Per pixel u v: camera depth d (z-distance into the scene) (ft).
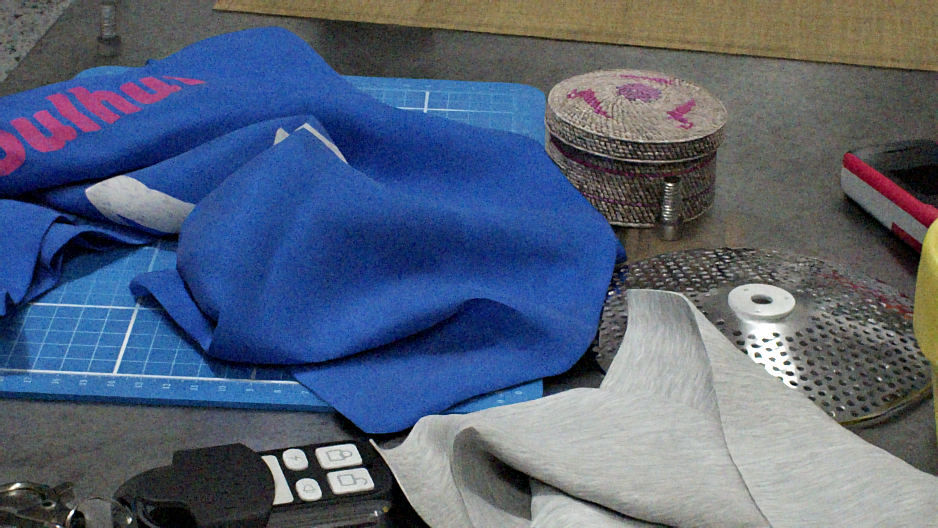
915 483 2.399
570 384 2.729
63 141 3.006
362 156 3.129
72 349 2.747
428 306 2.724
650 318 2.767
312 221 2.757
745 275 2.902
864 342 2.774
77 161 3.003
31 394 2.657
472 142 3.147
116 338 2.774
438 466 2.546
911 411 2.699
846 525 2.365
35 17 11.643
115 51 3.586
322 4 3.809
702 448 2.535
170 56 3.429
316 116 3.092
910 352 2.778
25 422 2.614
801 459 2.494
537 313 2.734
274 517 2.365
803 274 2.927
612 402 2.619
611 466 2.460
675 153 3.057
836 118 3.462
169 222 2.958
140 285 2.825
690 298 2.841
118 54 3.597
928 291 2.355
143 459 2.552
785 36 3.747
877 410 2.669
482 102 3.450
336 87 3.428
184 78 3.356
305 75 3.435
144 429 2.608
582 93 3.144
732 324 2.775
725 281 2.881
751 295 2.822
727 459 2.524
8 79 3.495
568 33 3.728
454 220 2.844
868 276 2.968
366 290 2.801
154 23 3.718
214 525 2.337
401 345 2.766
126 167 3.032
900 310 2.874
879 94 3.550
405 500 2.495
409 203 2.820
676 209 3.058
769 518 2.406
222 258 2.708
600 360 2.752
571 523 2.384
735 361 2.624
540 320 2.729
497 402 2.669
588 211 3.036
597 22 3.776
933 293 2.342
